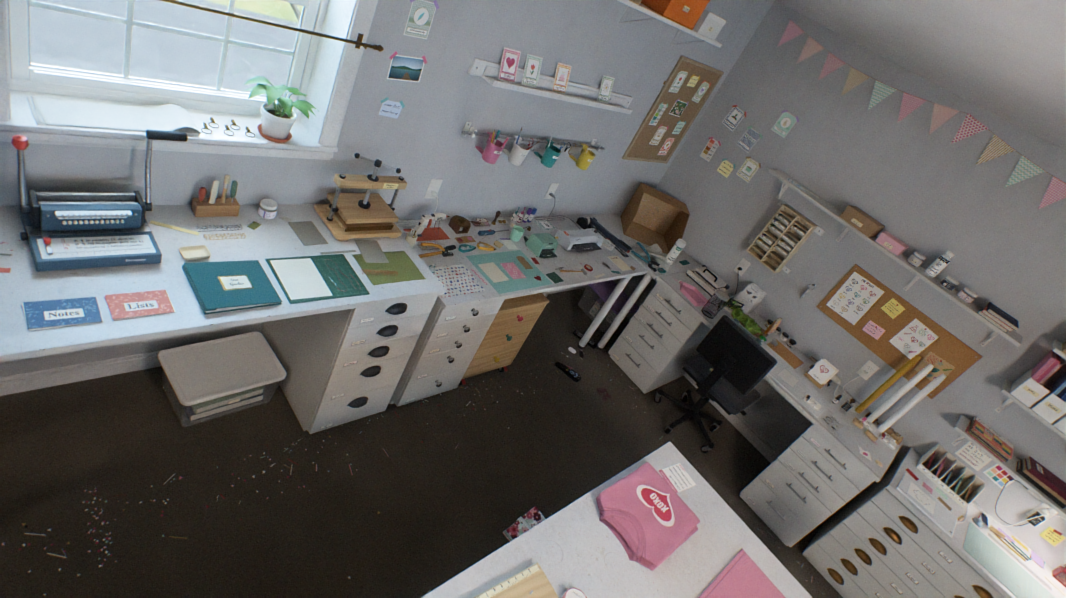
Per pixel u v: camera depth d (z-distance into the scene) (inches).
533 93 104.21
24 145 60.05
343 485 94.84
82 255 64.05
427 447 108.35
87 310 60.69
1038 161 111.78
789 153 143.28
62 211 63.86
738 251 154.82
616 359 155.76
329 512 90.23
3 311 56.76
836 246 138.07
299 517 87.57
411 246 103.22
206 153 77.93
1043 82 54.65
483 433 117.28
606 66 118.48
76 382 88.68
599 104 118.78
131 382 92.61
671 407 154.01
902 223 128.31
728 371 130.05
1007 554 112.80
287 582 79.83
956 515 115.94
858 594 121.30
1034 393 108.83
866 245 133.65
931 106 122.52
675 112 147.28
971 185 119.24
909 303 128.55
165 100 76.88
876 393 129.76
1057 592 109.95
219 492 85.26
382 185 92.33
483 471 109.74
